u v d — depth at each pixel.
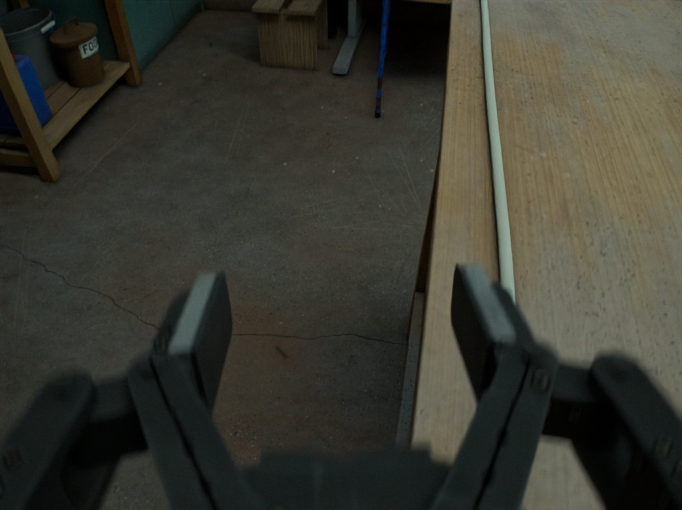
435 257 0.310
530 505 0.213
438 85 2.116
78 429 0.097
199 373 0.119
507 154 0.381
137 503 0.994
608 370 0.104
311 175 1.701
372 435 1.111
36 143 1.538
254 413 1.140
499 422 0.087
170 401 0.100
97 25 1.954
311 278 1.406
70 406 0.098
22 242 1.477
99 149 1.792
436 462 0.088
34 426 0.093
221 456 0.082
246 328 1.294
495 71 0.469
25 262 1.424
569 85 0.457
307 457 0.090
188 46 2.339
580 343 0.270
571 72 0.475
